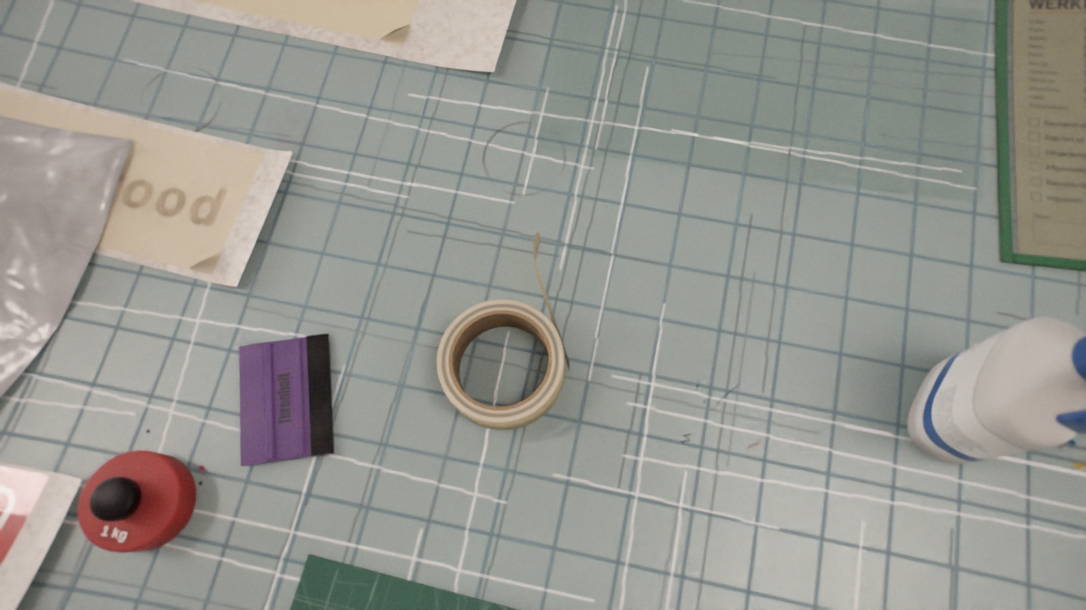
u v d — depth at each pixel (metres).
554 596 0.553
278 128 0.676
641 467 0.580
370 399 0.600
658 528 0.566
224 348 0.614
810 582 0.553
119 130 0.676
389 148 0.668
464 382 0.602
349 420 0.595
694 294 0.622
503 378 0.603
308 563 0.560
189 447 0.591
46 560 0.568
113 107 0.684
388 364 0.608
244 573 0.562
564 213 0.646
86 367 0.612
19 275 0.620
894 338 0.608
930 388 0.567
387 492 0.578
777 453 0.582
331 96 0.685
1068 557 0.557
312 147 0.669
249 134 0.674
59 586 0.562
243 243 0.638
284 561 0.564
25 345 0.613
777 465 0.579
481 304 0.582
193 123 0.678
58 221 0.631
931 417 0.543
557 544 0.564
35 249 0.618
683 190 0.651
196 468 0.586
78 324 0.623
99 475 0.558
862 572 0.555
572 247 0.636
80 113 0.682
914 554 0.558
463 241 0.640
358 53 0.698
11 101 0.685
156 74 0.694
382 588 0.554
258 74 0.693
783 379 0.599
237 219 0.648
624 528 0.567
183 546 0.568
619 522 0.568
